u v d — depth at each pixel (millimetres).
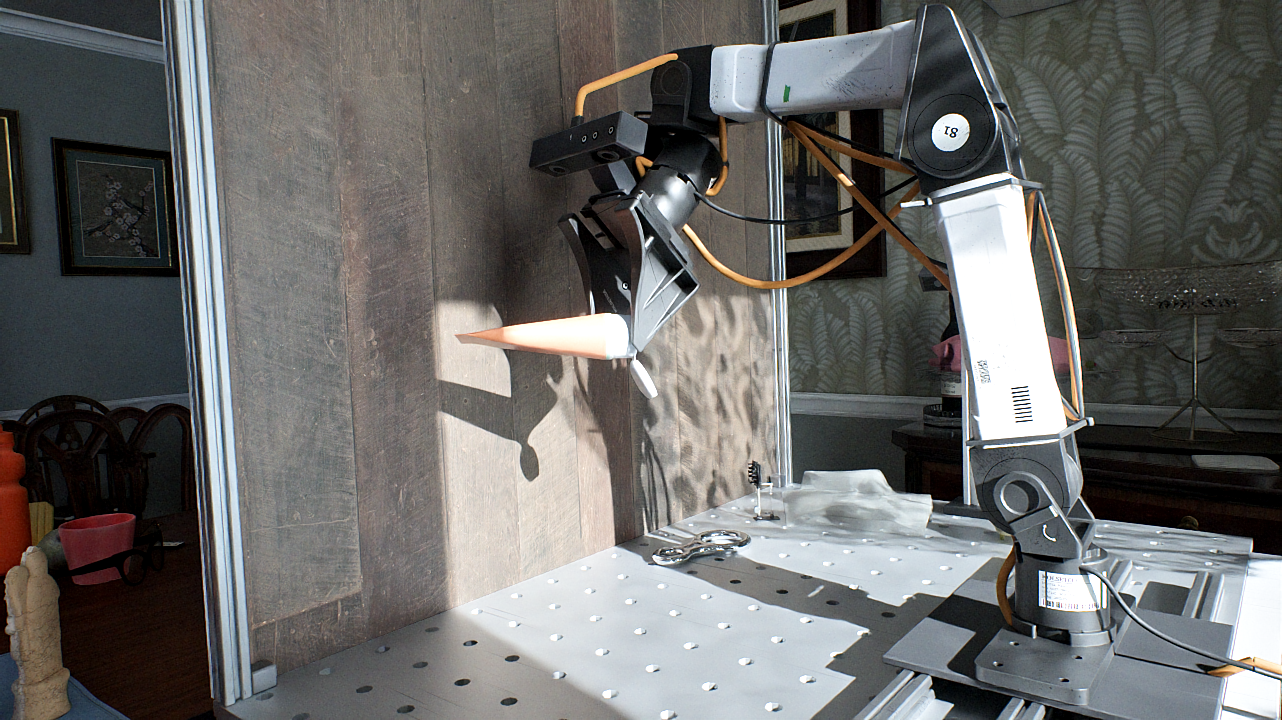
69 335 2947
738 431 1180
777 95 670
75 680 954
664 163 724
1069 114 1896
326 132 679
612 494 964
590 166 683
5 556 1376
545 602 789
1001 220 576
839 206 2249
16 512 1387
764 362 1237
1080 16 1868
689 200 720
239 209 624
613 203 670
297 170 659
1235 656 623
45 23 2858
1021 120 1962
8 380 2809
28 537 1409
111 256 3038
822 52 646
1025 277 579
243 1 625
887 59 612
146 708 878
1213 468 1373
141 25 2944
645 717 559
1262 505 1344
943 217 595
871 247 2170
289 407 655
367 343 710
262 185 637
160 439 3184
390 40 726
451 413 780
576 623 733
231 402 601
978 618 642
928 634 615
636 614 748
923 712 551
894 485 2229
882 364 2226
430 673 642
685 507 1079
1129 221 1835
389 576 728
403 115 737
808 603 759
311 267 669
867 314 2244
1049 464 563
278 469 648
